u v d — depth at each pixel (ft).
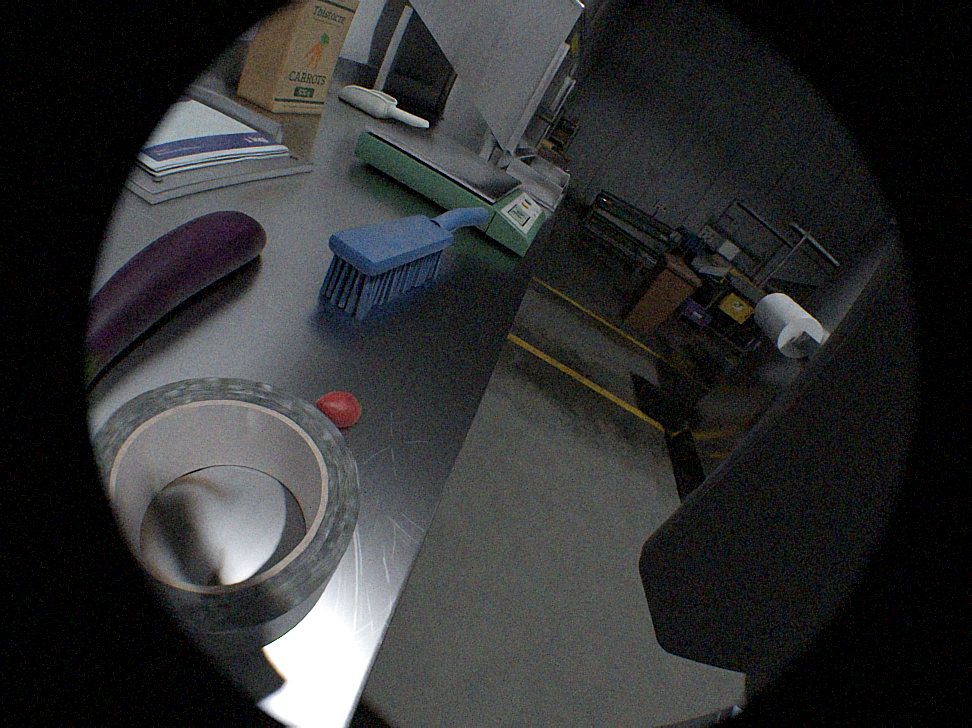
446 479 0.787
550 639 3.489
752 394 5.982
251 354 0.757
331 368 0.845
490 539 4.028
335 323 0.960
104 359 0.511
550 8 2.739
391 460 0.752
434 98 5.038
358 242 0.927
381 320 1.066
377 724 2.326
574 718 2.982
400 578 0.593
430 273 1.352
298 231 1.183
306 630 0.471
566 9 2.721
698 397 10.547
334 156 1.861
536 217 2.455
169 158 0.972
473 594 3.482
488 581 3.656
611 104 24.065
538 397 6.487
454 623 3.193
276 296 0.919
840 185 22.987
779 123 22.148
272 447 0.556
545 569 4.078
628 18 20.982
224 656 0.388
